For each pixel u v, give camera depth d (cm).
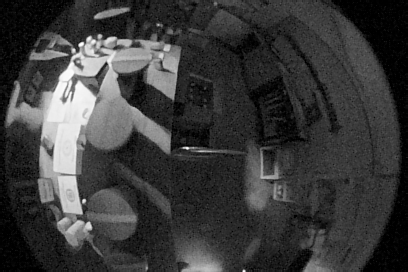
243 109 188.8
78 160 27.0
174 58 53.0
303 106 149.6
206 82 90.6
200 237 127.9
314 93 122.3
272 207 203.6
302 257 75.9
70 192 21.7
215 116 159.0
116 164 18.7
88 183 15.1
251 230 170.1
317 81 109.6
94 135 10.3
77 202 22.7
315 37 65.7
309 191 126.0
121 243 13.9
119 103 12.1
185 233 120.5
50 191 16.6
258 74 169.8
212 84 92.6
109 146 11.2
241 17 132.1
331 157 103.7
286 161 156.4
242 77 206.2
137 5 81.4
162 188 22.3
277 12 90.6
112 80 18.7
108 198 10.4
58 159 20.2
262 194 188.8
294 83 157.8
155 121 23.2
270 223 199.1
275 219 209.4
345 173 76.0
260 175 189.6
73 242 12.6
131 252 12.4
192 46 130.0
